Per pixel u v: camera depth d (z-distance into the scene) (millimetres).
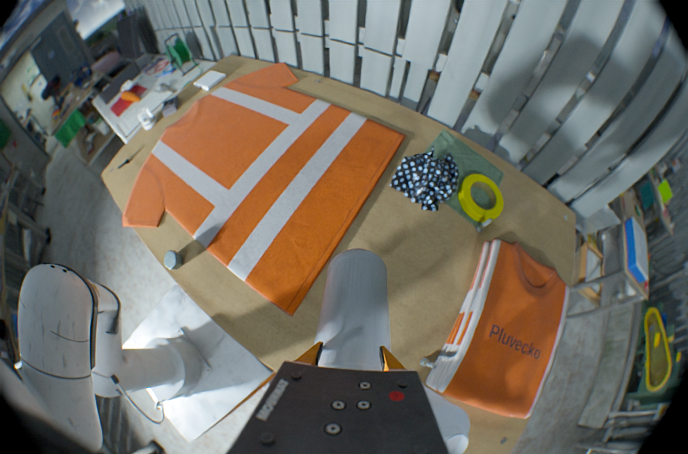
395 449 61
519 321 344
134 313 1065
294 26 627
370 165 559
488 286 376
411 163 497
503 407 265
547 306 352
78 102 912
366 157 570
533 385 277
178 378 314
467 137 634
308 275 446
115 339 200
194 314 442
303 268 452
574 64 260
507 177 562
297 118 631
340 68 688
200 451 714
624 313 774
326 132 606
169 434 728
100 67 1545
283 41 691
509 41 339
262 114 642
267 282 438
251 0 570
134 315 1059
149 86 903
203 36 827
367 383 112
